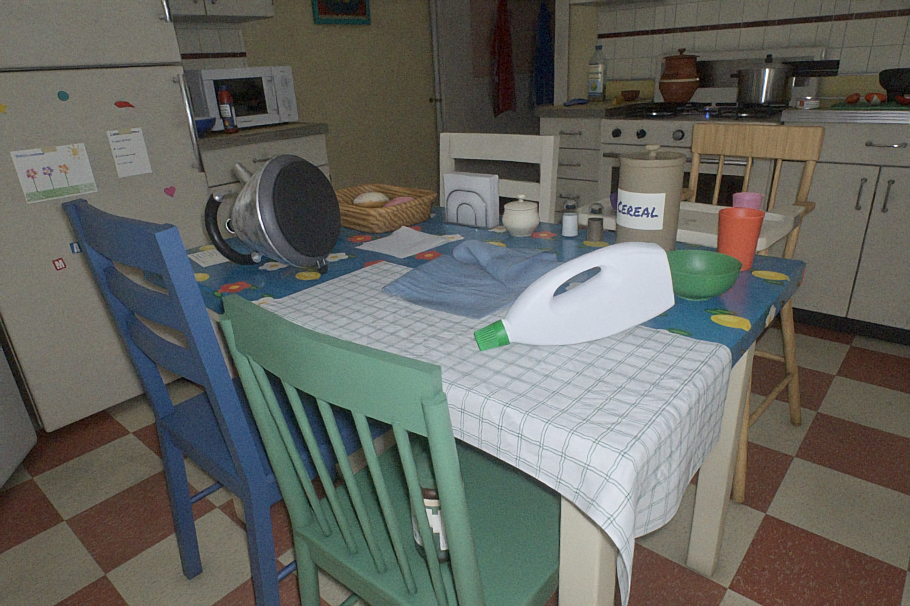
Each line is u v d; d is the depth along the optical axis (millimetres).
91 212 991
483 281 1089
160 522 1636
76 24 1815
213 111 2568
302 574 995
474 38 4347
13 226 1806
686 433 708
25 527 1645
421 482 828
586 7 3277
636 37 3143
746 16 2780
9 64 1713
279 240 1078
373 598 889
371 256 1286
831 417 1931
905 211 2146
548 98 4938
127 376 2169
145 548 1548
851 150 2194
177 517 1384
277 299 1072
